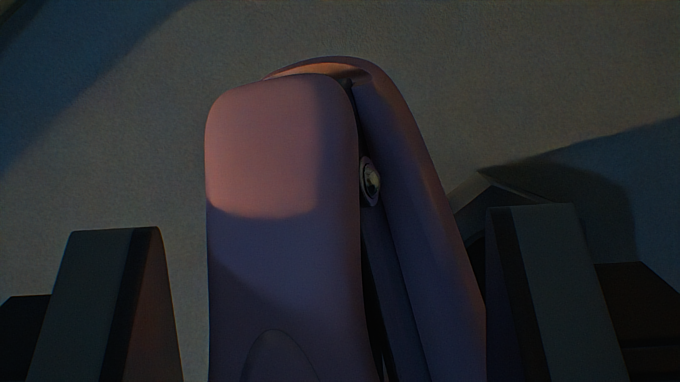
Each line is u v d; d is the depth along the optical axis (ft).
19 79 0.786
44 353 0.309
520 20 0.799
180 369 0.390
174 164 0.799
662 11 0.804
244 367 0.339
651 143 0.815
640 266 0.350
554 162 0.813
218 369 0.343
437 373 0.400
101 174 0.797
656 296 0.338
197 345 0.817
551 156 0.813
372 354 0.340
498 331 0.349
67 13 0.782
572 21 0.801
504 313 0.330
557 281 0.322
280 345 0.336
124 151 0.796
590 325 0.306
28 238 0.800
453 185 0.812
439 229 0.385
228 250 0.346
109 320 0.319
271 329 0.337
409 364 0.385
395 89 0.385
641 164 0.817
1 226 0.798
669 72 0.810
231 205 0.350
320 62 0.383
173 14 0.786
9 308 0.350
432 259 0.387
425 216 0.383
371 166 0.371
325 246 0.338
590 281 0.322
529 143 0.811
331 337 0.333
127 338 0.312
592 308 0.312
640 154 0.816
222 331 0.344
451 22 0.797
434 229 0.384
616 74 0.808
